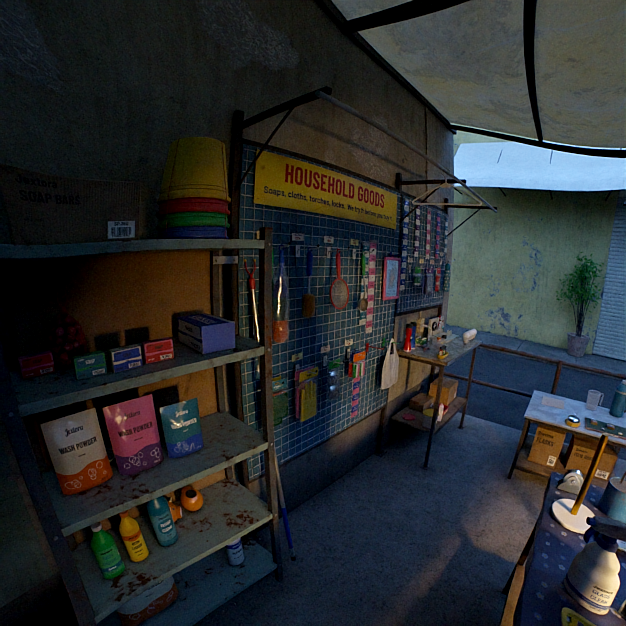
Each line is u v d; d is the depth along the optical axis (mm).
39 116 689
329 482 2222
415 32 1350
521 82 1501
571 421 1865
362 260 1791
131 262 979
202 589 1164
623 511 816
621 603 616
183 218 854
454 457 2565
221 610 1202
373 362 2240
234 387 1409
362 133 1754
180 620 1011
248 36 1057
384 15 1245
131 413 886
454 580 1386
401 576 1448
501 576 1369
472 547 1601
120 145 847
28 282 733
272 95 1230
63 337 748
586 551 602
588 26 1094
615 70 1226
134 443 885
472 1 1121
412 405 2739
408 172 2231
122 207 687
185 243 794
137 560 912
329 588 1382
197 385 1284
